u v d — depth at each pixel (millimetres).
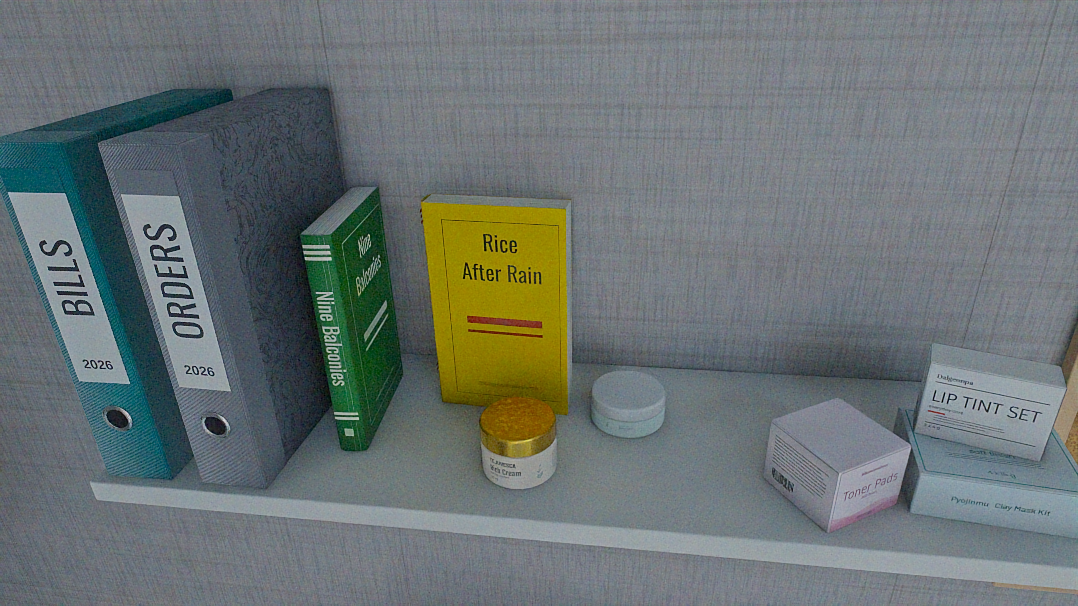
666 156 555
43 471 828
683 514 469
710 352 627
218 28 562
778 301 596
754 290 595
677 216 576
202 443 491
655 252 593
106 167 405
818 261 575
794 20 499
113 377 475
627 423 536
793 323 603
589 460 522
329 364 505
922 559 434
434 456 531
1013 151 516
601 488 495
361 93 569
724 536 451
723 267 590
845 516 450
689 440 541
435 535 780
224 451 491
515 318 543
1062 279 553
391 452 537
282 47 561
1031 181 524
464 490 496
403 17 537
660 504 479
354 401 519
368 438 542
